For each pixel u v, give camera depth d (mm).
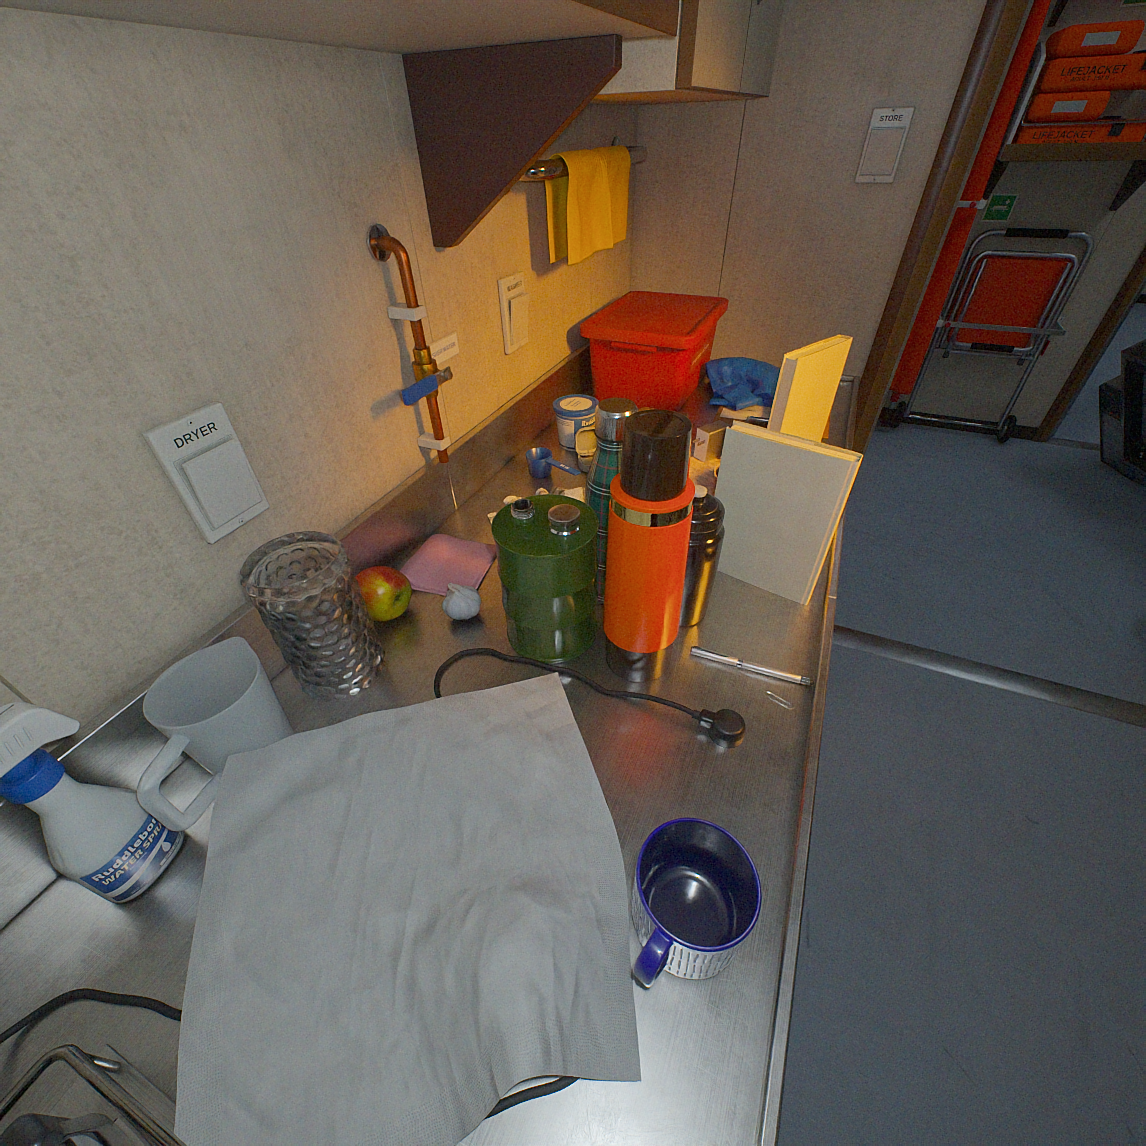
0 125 341
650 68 632
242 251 497
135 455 459
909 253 1148
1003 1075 1014
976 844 1334
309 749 546
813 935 1196
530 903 401
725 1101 348
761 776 519
